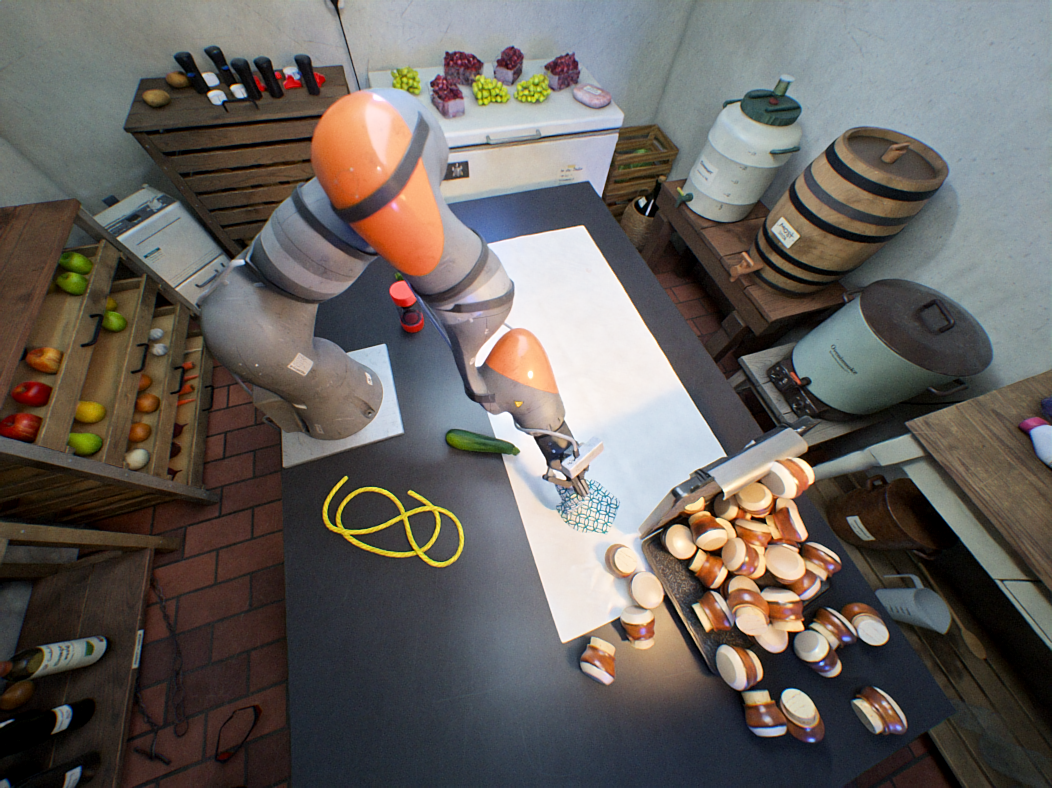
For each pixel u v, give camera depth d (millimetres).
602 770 666
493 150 1506
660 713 710
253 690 1216
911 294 1087
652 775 667
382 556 815
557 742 681
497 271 521
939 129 1130
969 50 1036
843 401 1211
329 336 1093
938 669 1180
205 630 1287
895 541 1170
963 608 1271
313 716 680
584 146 1613
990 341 1137
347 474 899
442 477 908
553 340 1128
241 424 1660
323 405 823
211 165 1474
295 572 791
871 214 1063
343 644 735
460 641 748
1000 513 782
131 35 1367
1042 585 778
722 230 1588
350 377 852
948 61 1079
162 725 1163
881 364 1057
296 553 809
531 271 1270
